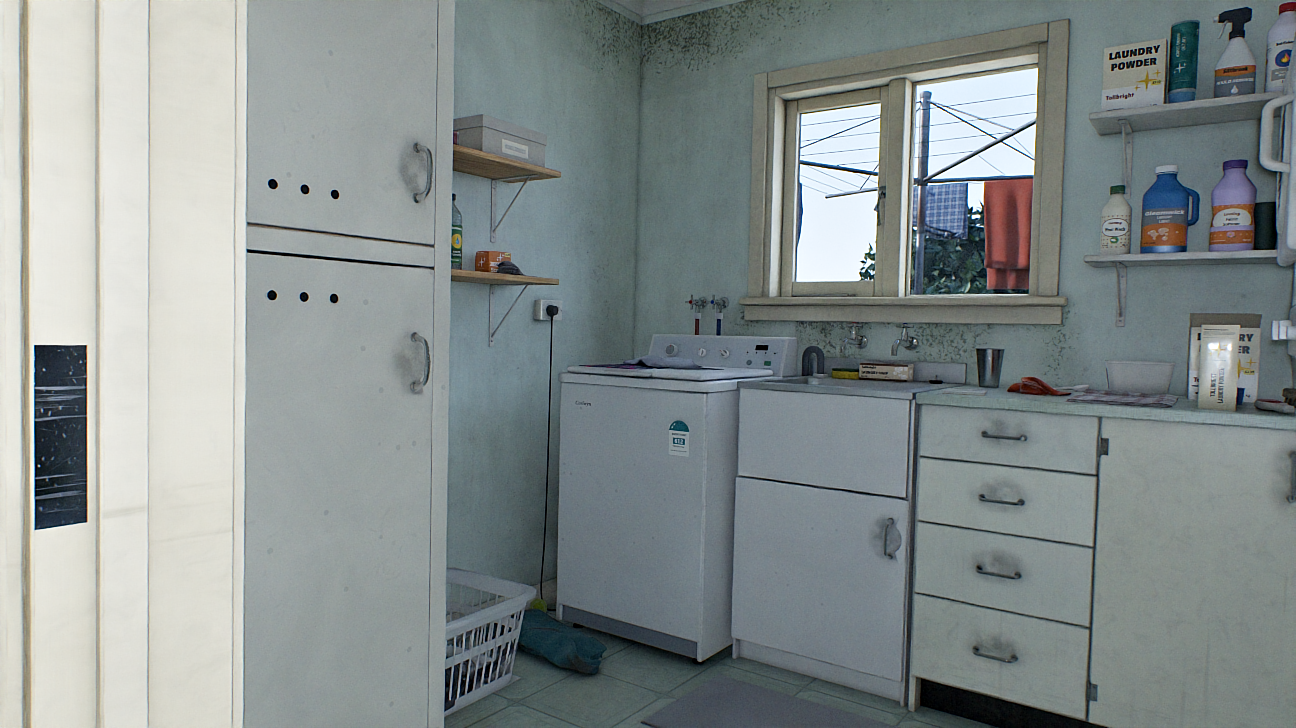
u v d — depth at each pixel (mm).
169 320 671
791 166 3212
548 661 2617
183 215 677
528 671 2538
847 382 2865
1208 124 2364
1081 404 2040
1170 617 1951
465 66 2728
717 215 3307
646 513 2665
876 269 3023
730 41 3259
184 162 676
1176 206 2296
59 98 603
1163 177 2322
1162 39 2303
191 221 682
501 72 2861
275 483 1443
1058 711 2094
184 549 689
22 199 596
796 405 2516
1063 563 2082
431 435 1725
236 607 735
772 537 2564
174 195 671
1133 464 1990
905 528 2323
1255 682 1859
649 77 3487
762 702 2349
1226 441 1883
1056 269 2584
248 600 1412
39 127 594
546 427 3124
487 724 2194
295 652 1487
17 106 589
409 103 1640
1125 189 2482
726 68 3272
